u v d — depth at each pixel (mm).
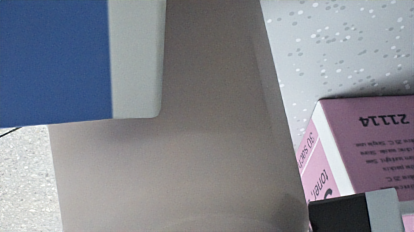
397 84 232
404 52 219
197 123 110
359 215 104
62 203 119
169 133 109
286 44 205
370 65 221
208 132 110
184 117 111
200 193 104
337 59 215
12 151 1670
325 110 226
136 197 104
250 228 107
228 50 123
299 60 212
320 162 231
